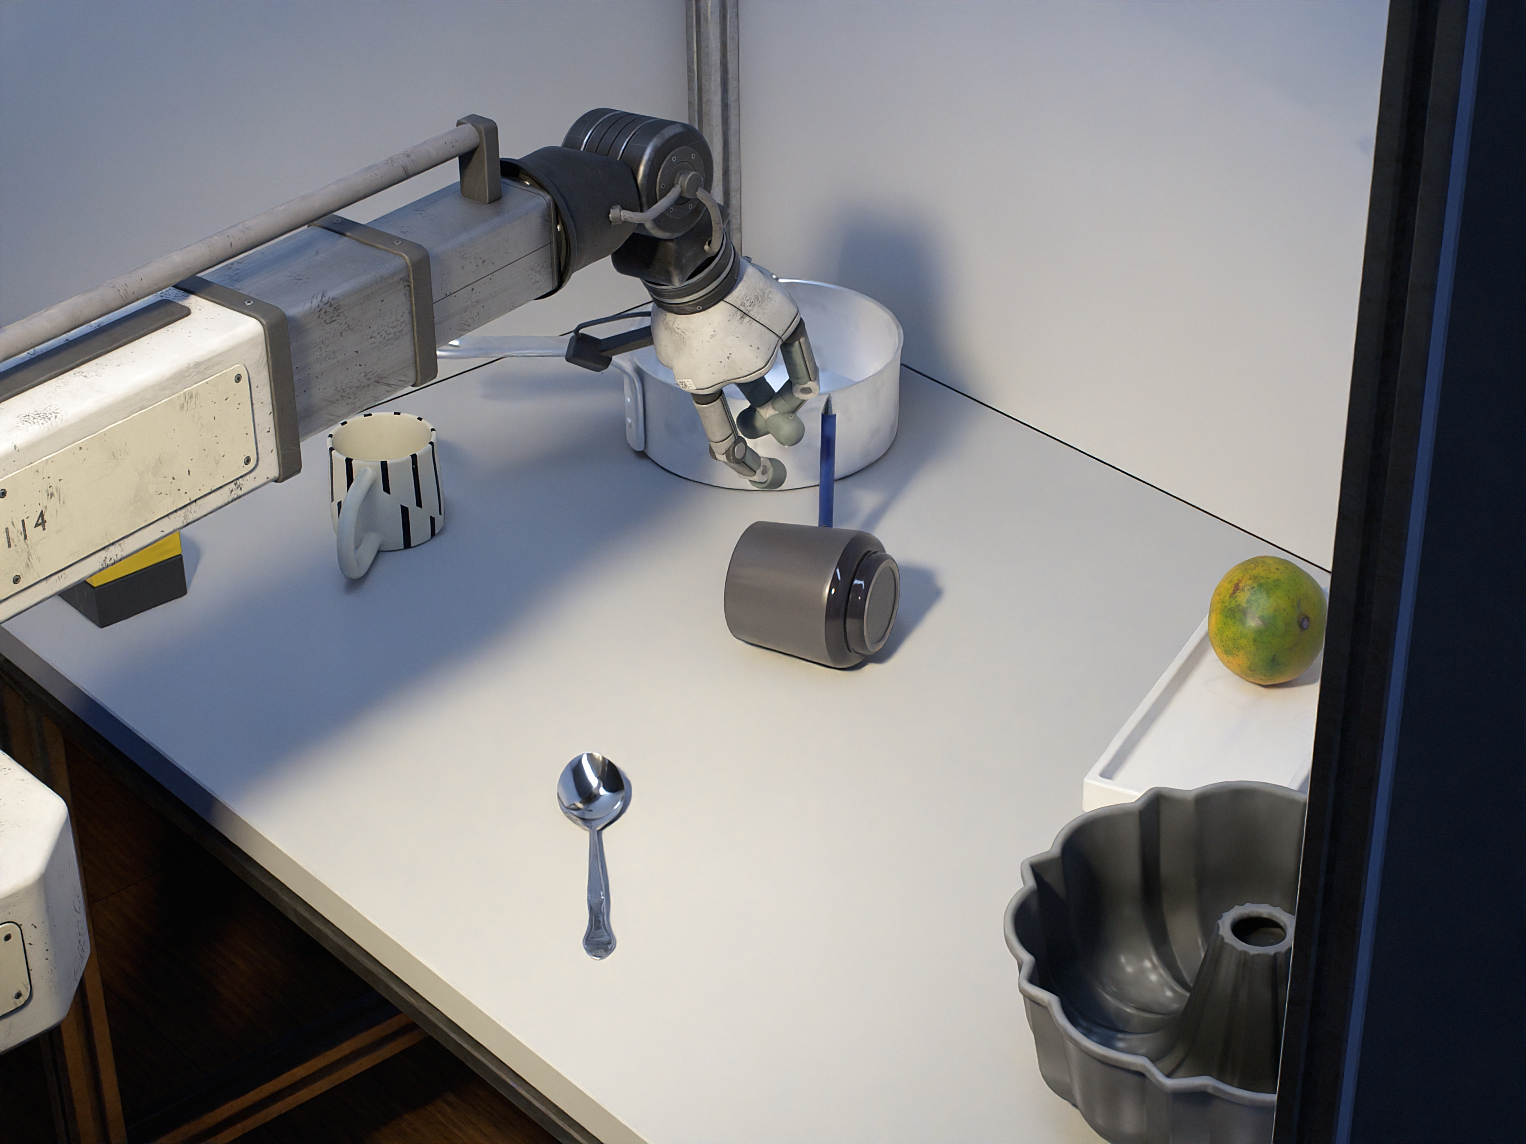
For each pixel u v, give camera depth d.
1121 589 1.997
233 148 2.063
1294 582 1.837
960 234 2.184
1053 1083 1.519
